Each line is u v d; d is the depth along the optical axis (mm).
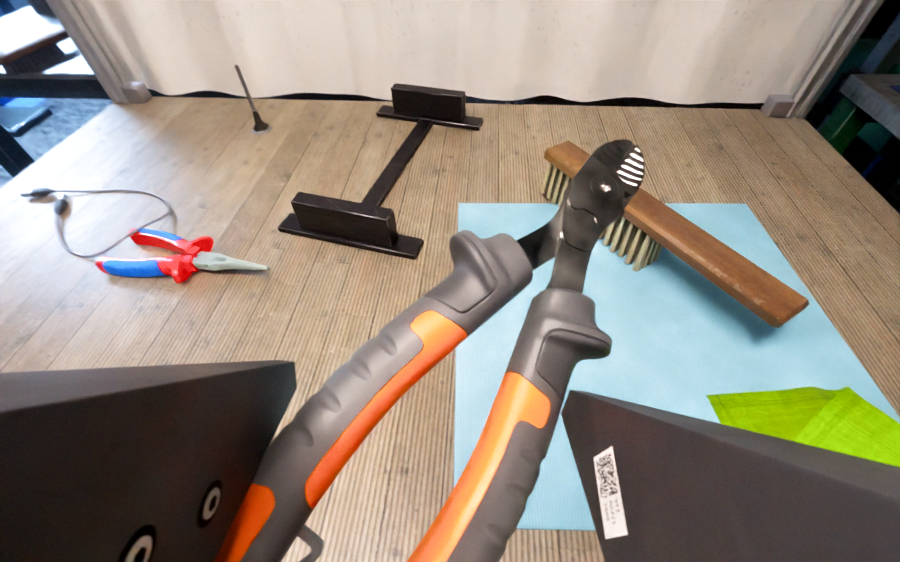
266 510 97
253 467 99
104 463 50
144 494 59
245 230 503
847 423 318
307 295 433
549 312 125
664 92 699
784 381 358
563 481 307
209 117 693
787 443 67
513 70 681
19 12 1131
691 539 67
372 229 454
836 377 359
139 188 563
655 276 440
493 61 675
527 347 123
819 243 474
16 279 454
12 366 382
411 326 116
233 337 400
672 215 404
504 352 380
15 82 912
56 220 510
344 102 723
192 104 726
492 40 652
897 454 299
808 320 400
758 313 337
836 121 841
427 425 340
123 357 386
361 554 281
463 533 103
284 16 656
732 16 600
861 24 560
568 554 279
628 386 356
